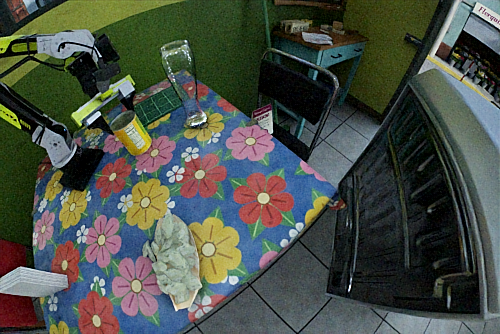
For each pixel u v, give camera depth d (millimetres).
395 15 918
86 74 242
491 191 159
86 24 332
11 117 145
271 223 321
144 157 406
